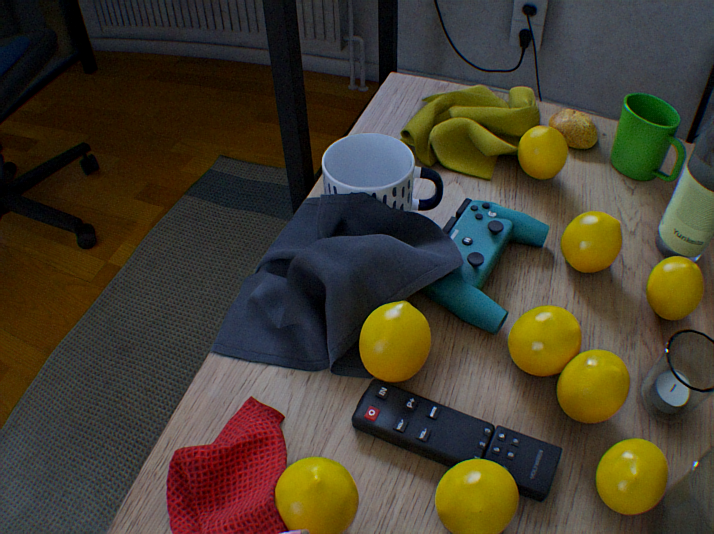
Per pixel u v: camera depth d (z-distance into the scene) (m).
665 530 0.371
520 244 0.587
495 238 0.549
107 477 0.827
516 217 0.567
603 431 0.438
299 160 1.006
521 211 0.621
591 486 0.405
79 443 0.867
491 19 1.342
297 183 1.055
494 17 1.334
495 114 0.672
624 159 0.647
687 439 0.423
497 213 0.571
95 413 0.908
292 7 0.790
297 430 0.452
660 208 0.623
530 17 1.253
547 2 1.229
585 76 1.350
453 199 0.637
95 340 1.012
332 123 1.478
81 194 1.327
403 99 0.785
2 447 0.847
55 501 0.790
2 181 1.147
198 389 0.479
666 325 0.508
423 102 0.778
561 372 0.437
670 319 0.487
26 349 1.005
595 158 0.689
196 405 0.469
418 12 1.410
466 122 0.667
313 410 0.465
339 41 1.469
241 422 0.443
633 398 0.457
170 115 1.551
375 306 0.491
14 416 0.892
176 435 0.449
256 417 0.446
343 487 0.354
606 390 0.392
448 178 0.662
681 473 0.402
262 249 1.165
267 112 1.529
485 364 0.490
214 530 0.363
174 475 0.401
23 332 1.034
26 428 0.877
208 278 1.116
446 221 0.613
